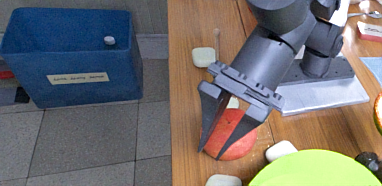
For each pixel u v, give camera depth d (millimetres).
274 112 553
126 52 1079
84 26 1182
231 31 671
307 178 339
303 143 527
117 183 1026
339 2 344
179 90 515
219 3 729
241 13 731
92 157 1056
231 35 661
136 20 1288
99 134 1118
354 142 569
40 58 963
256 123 286
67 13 1122
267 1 241
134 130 1174
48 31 1138
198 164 437
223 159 427
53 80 1040
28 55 939
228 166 451
